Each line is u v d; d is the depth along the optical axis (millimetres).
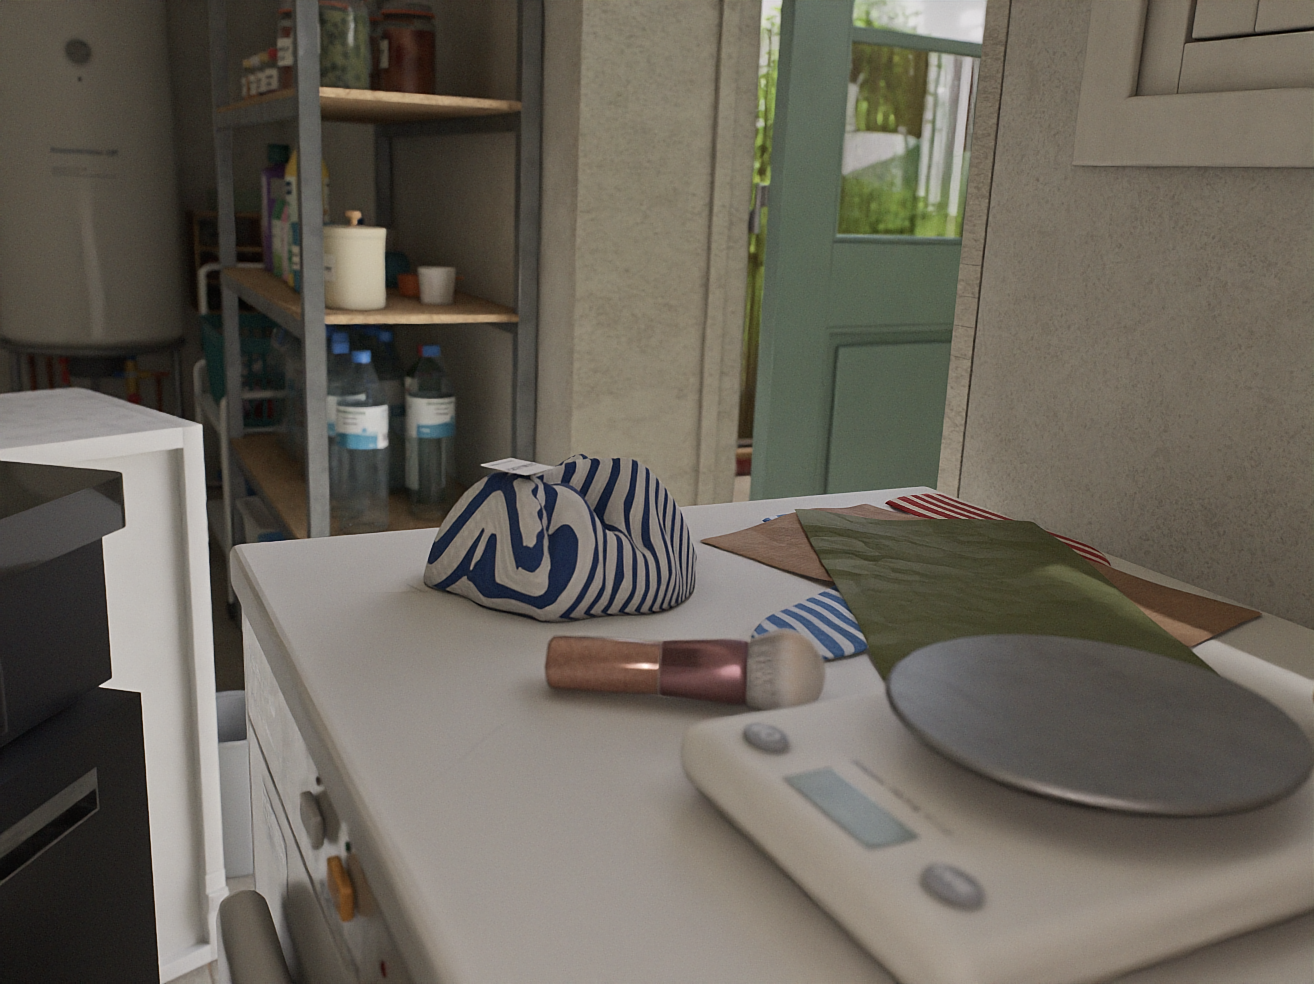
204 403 3208
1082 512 994
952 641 515
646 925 393
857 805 413
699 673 551
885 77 5153
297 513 2234
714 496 2112
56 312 3429
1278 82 811
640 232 1933
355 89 1954
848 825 400
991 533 848
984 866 380
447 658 603
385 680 574
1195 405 888
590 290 1919
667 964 374
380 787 474
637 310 1963
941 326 2214
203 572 1585
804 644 554
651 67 1875
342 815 491
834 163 2003
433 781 480
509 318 2041
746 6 1920
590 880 417
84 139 3340
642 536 692
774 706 546
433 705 549
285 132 4017
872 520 877
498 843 438
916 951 348
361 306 2000
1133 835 403
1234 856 393
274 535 2593
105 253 3432
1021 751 415
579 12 1817
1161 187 901
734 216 2000
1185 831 407
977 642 515
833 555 779
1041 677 480
